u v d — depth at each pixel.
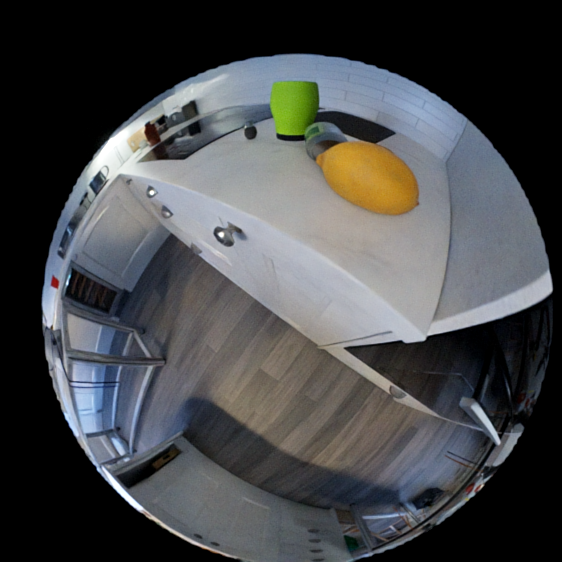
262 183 0.156
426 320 0.130
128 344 0.840
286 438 0.898
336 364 1.001
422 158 0.212
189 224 0.418
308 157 0.171
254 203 0.149
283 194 0.152
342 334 0.394
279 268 0.319
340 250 0.140
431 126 0.136
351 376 0.987
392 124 0.244
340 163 0.101
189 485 0.416
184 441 0.812
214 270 1.102
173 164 0.183
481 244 0.082
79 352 0.211
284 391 0.964
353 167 0.097
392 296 0.133
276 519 0.436
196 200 0.177
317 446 0.887
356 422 0.924
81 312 0.325
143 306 1.040
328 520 0.507
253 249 0.286
